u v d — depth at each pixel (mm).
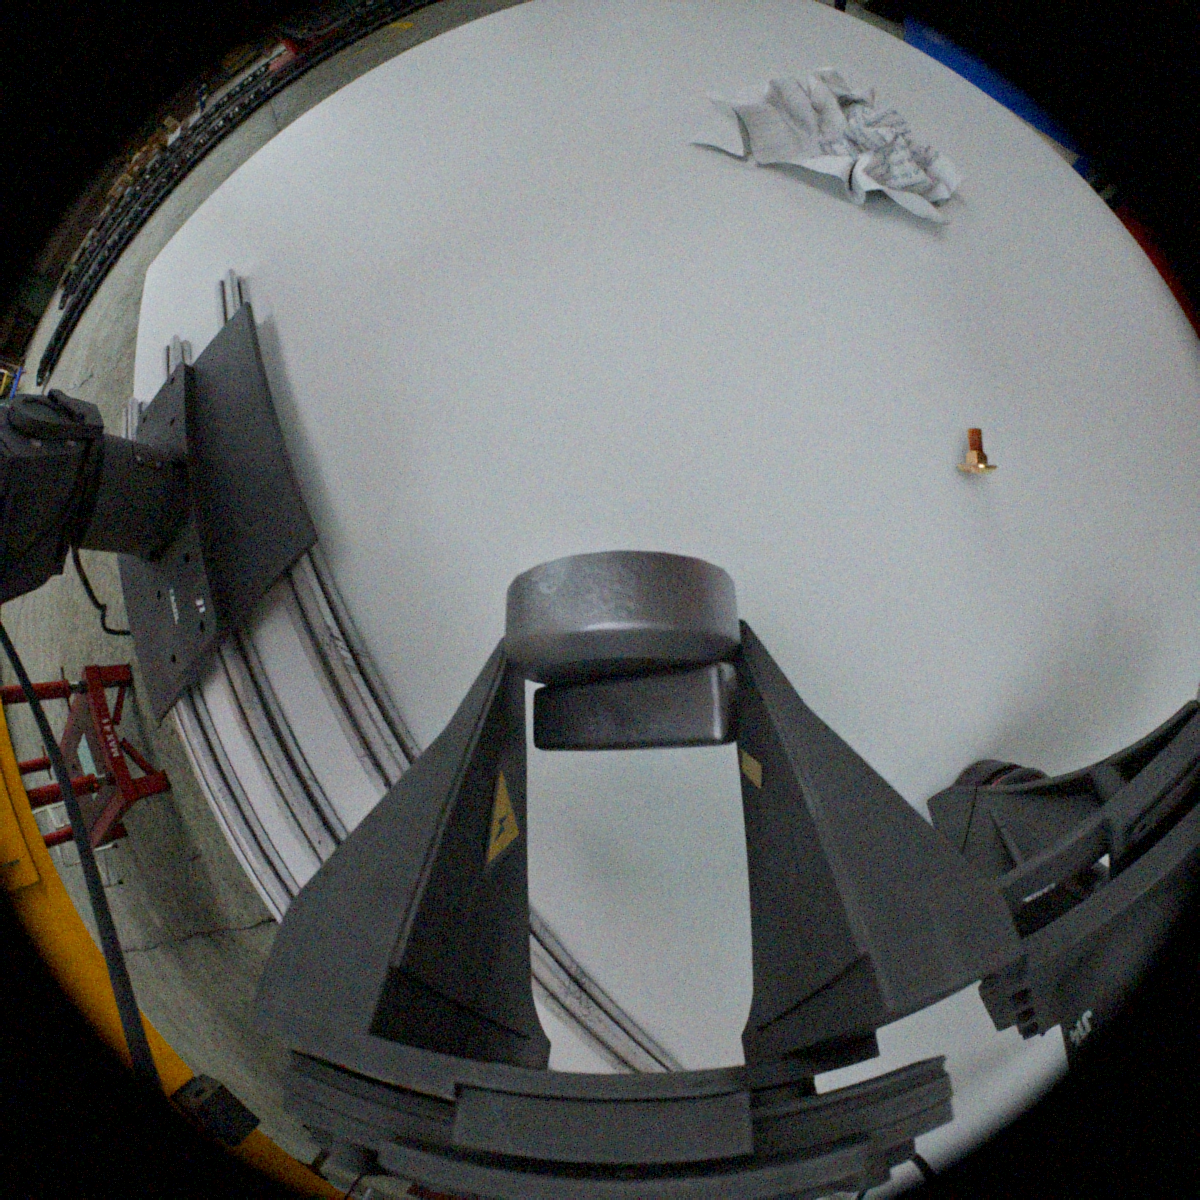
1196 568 118
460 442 190
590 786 179
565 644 71
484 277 191
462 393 190
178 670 176
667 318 177
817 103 139
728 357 173
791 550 169
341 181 215
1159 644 128
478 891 64
